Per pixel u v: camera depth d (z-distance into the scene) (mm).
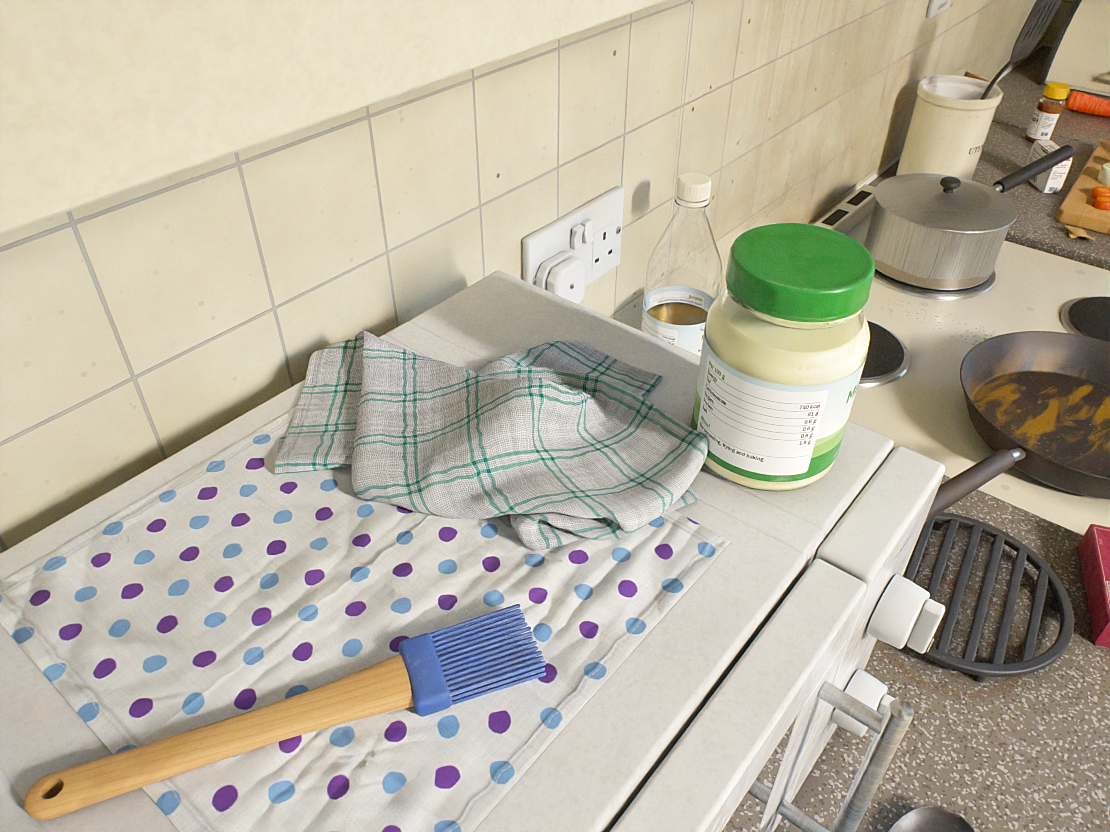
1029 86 1819
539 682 372
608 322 600
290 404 526
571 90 708
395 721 357
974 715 658
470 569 422
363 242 595
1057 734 645
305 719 348
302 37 147
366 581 416
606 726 357
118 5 122
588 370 551
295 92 151
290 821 325
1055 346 1005
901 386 1008
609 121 769
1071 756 632
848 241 425
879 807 601
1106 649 705
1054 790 611
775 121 1047
